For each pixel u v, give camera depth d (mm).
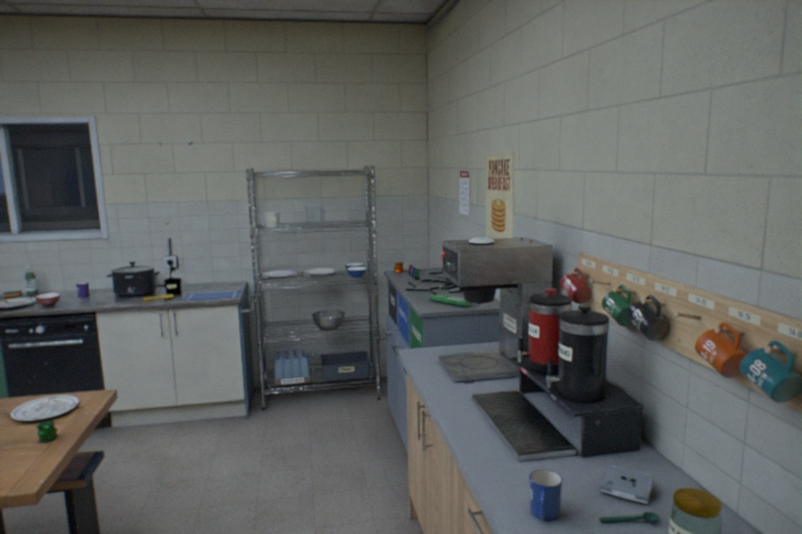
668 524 1444
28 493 1932
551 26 2398
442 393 2287
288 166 4546
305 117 4504
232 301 4015
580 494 1581
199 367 4094
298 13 4204
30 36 4079
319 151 4568
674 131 1660
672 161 1676
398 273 4033
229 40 4311
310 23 4391
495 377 2421
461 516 1952
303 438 3903
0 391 3885
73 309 3838
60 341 3838
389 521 2982
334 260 4741
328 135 4559
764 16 1327
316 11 4139
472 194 3590
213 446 3816
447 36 3970
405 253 4837
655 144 1750
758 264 1381
